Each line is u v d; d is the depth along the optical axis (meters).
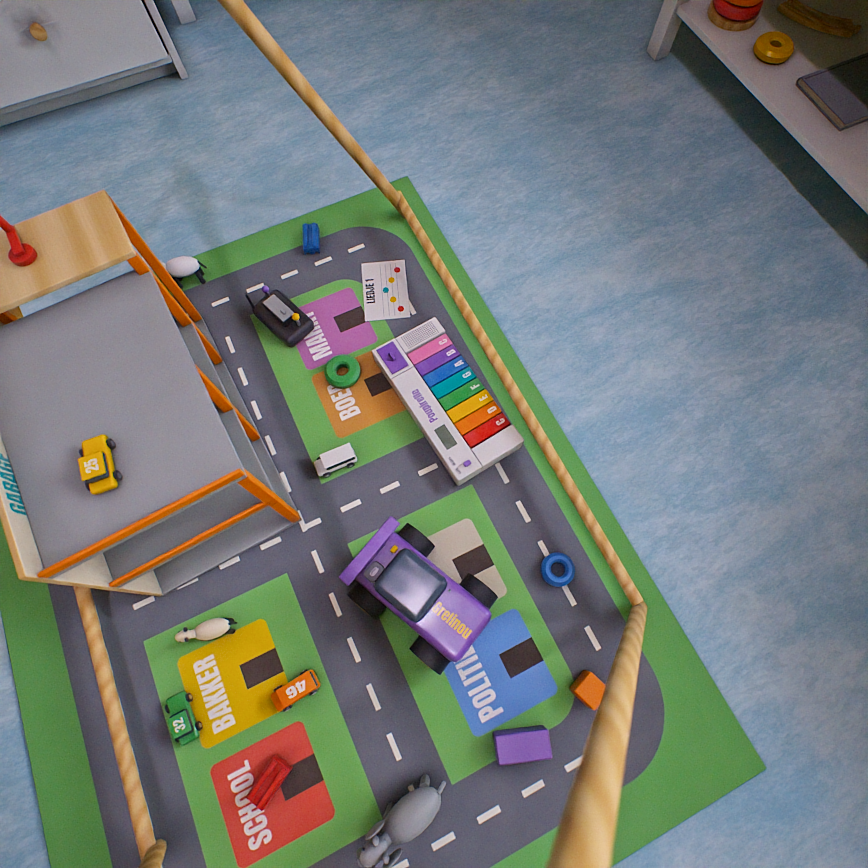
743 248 1.083
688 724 0.783
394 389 0.955
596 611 0.837
